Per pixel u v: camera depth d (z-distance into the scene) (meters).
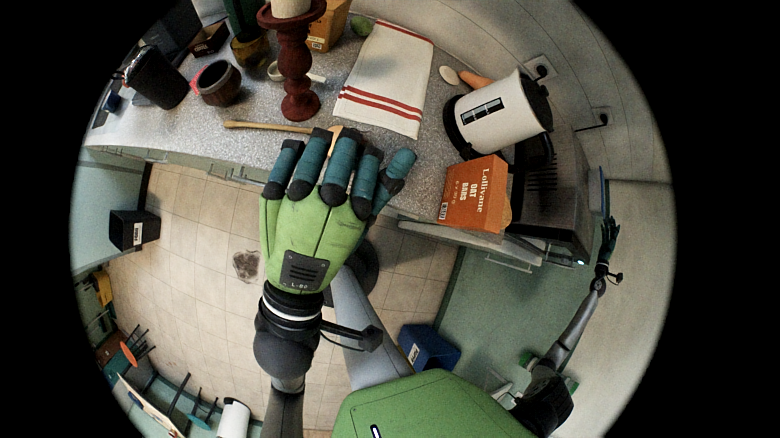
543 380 0.193
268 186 0.106
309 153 0.113
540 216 0.389
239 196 1.027
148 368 0.606
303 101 0.267
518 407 0.150
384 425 0.167
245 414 1.024
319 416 1.375
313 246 0.121
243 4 0.096
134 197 0.577
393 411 0.190
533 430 0.088
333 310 1.288
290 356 0.148
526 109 0.200
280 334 0.136
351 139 0.124
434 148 0.378
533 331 0.696
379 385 0.248
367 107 0.326
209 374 1.012
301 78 0.204
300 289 0.143
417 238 1.400
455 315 1.340
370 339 0.194
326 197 0.110
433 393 0.215
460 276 1.421
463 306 1.292
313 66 0.285
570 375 0.356
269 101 0.274
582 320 0.285
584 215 0.315
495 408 0.159
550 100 0.318
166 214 0.836
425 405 0.193
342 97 0.309
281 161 0.112
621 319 0.203
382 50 0.314
